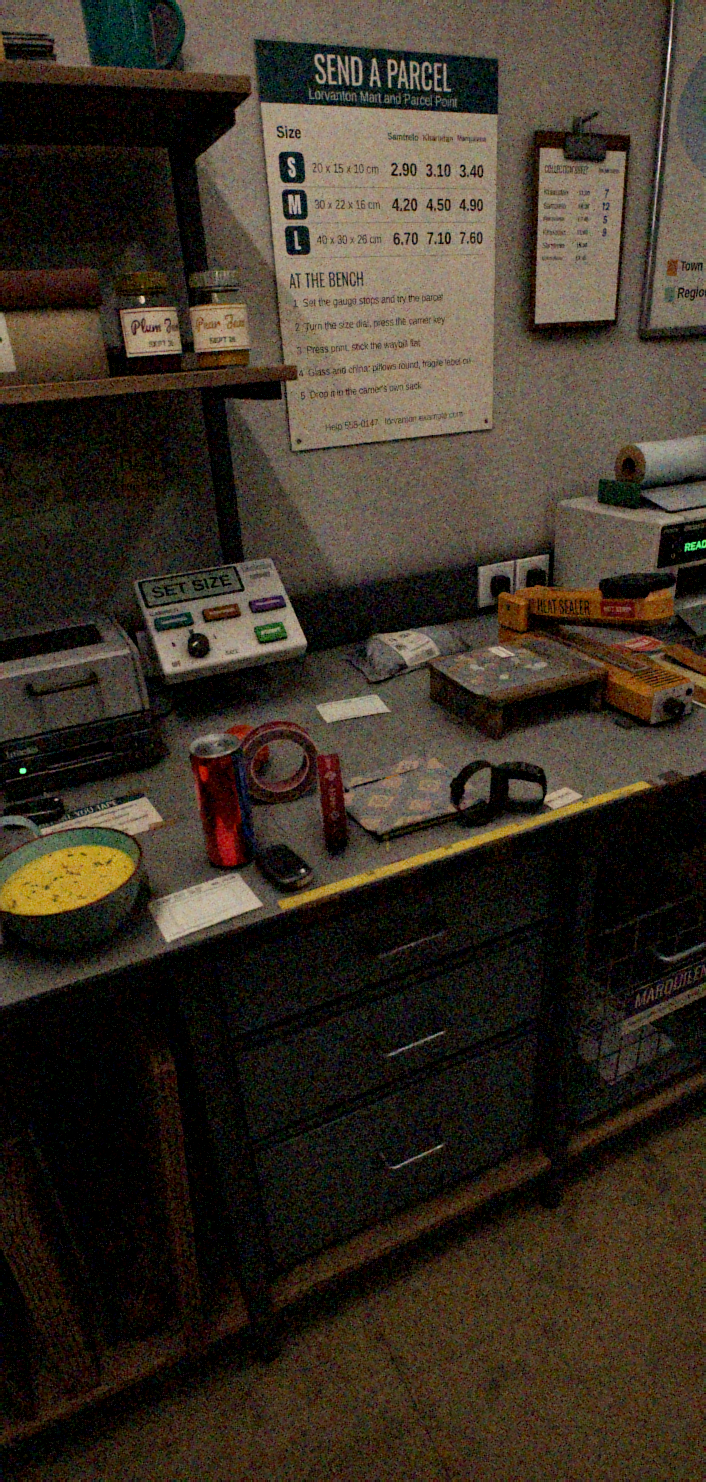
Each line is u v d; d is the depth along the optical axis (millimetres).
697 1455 1073
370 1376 1184
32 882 796
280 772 1093
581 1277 1292
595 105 1367
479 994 1113
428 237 1335
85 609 1347
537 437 1587
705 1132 1513
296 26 1138
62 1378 1082
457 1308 1262
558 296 1455
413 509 1535
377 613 1551
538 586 1404
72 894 774
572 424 1609
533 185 1358
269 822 978
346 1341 1229
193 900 842
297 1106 1045
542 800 940
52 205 1103
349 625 1535
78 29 1037
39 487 1240
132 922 818
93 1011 1691
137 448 1278
